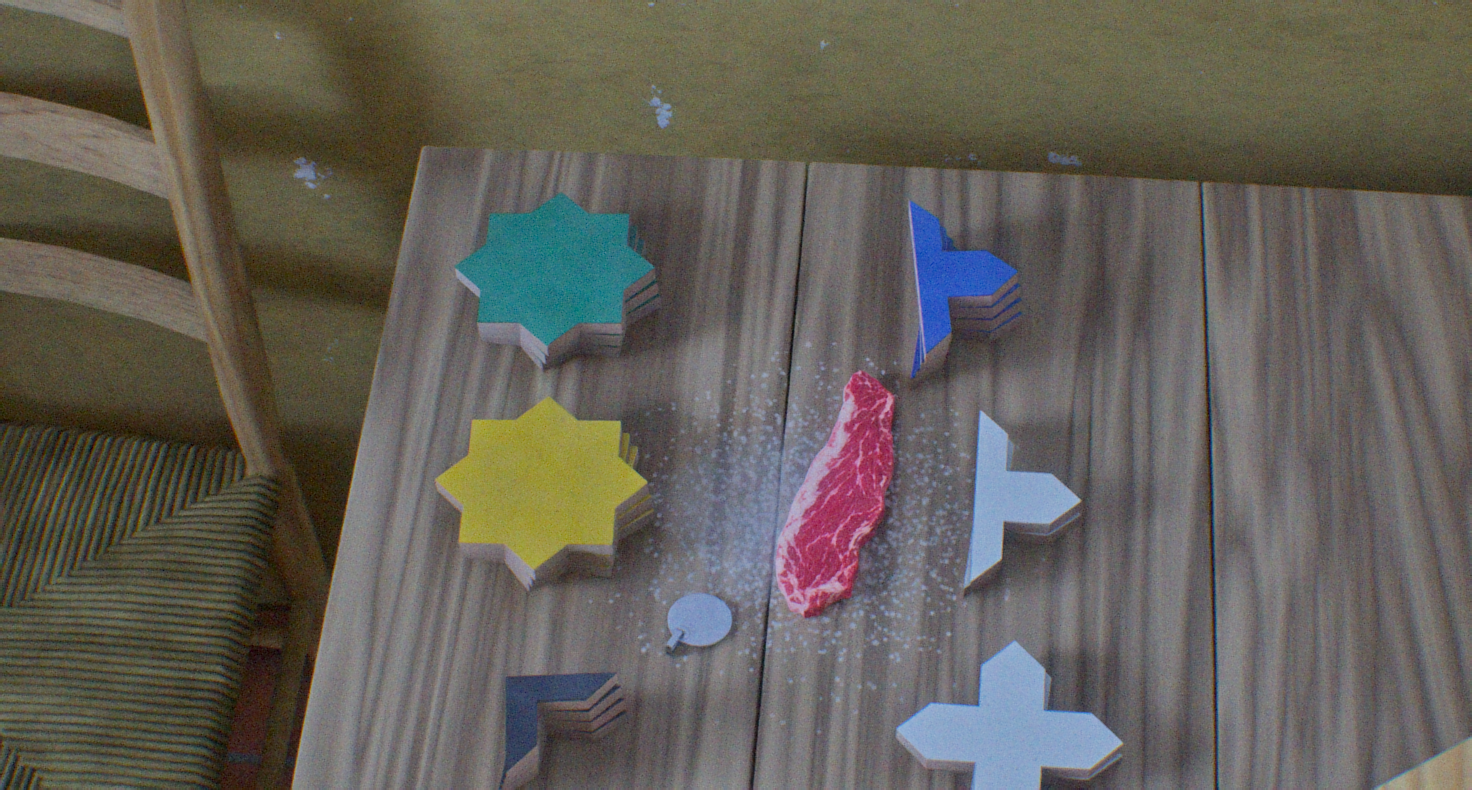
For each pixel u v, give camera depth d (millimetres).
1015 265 1306
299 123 1533
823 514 1206
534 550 1174
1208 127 1469
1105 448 1238
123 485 1663
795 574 1187
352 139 1542
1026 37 1418
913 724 1127
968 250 1313
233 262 1513
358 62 1481
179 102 1399
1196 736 1142
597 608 1191
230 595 1613
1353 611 1179
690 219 1329
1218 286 1296
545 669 1172
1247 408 1250
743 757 1142
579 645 1179
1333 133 1463
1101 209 1327
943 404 1255
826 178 1344
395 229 1616
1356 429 1241
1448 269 1299
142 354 1760
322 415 1807
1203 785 1127
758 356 1276
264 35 1466
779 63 1454
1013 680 1139
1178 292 1294
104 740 1549
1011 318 1273
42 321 1736
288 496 1696
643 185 1344
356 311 1695
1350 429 1241
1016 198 1333
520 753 1100
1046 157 1505
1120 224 1321
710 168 1350
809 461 1237
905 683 1163
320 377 1766
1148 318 1284
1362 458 1230
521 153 1360
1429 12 1370
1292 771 1130
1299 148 1478
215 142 1451
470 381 1270
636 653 1176
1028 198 1333
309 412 1806
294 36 1465
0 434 1692
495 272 1273
